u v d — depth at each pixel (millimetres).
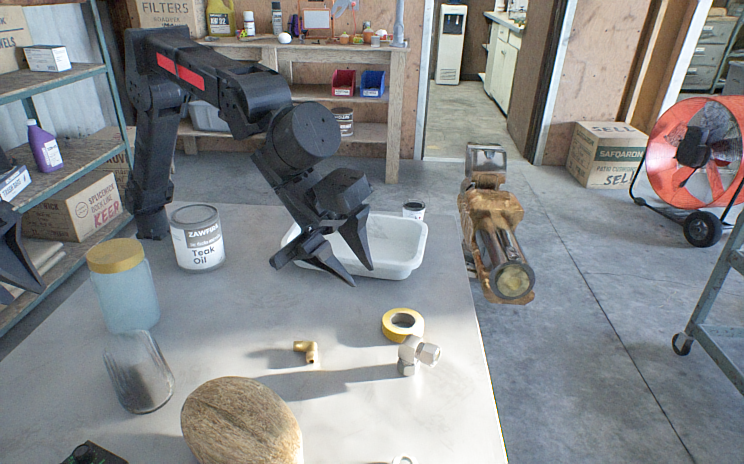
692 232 2649
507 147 4105
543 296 2208
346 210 487
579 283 2308
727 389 1732
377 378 636
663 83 3425
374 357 671
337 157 3800
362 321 739
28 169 2146
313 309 763
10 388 608
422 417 581
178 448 536
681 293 2251
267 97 527
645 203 3044
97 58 3396
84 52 3230
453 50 6101
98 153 2351
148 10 2964
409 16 3260
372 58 2970
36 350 668
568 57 3318
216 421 461
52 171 2132
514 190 3290
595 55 3300
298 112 478
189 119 3620
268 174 538
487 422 576
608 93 3419
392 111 3090
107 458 493
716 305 2174
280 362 658
